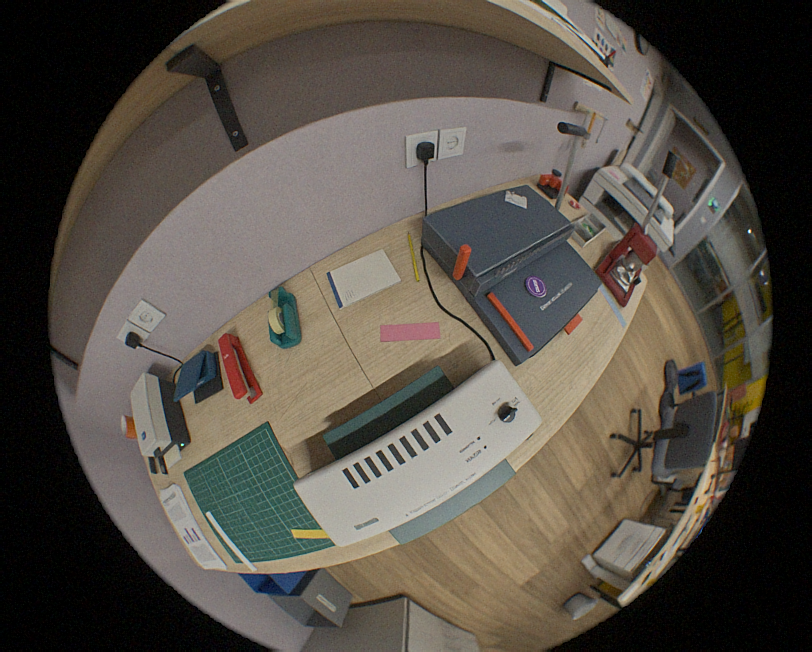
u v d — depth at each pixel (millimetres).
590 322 446
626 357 1262
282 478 313
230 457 316
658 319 1392
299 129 245
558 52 116
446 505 272
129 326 207
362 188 427
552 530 780
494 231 433
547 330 404
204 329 418
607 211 931
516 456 337
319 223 438
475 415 293
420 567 744
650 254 360
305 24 65
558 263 476
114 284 139
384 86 244
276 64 122
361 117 284
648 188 680
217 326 447
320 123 256
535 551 716
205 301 370
